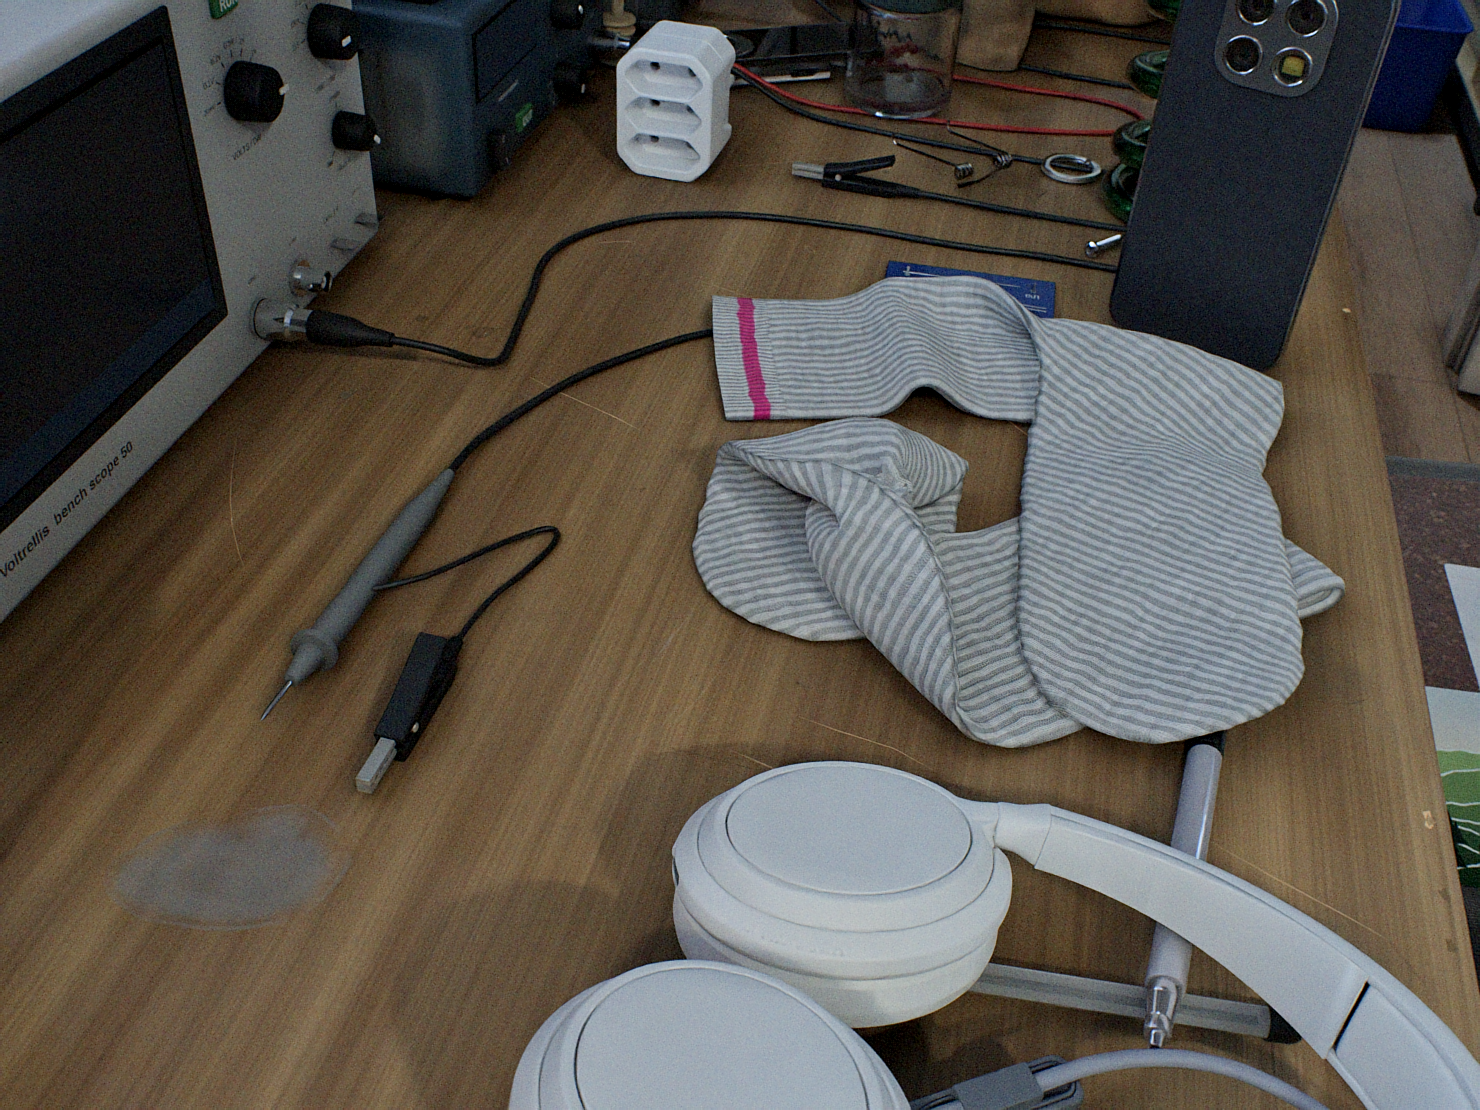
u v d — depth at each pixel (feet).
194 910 1.224
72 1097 1.091
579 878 1.268
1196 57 1.786
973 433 1.827
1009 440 1.819
